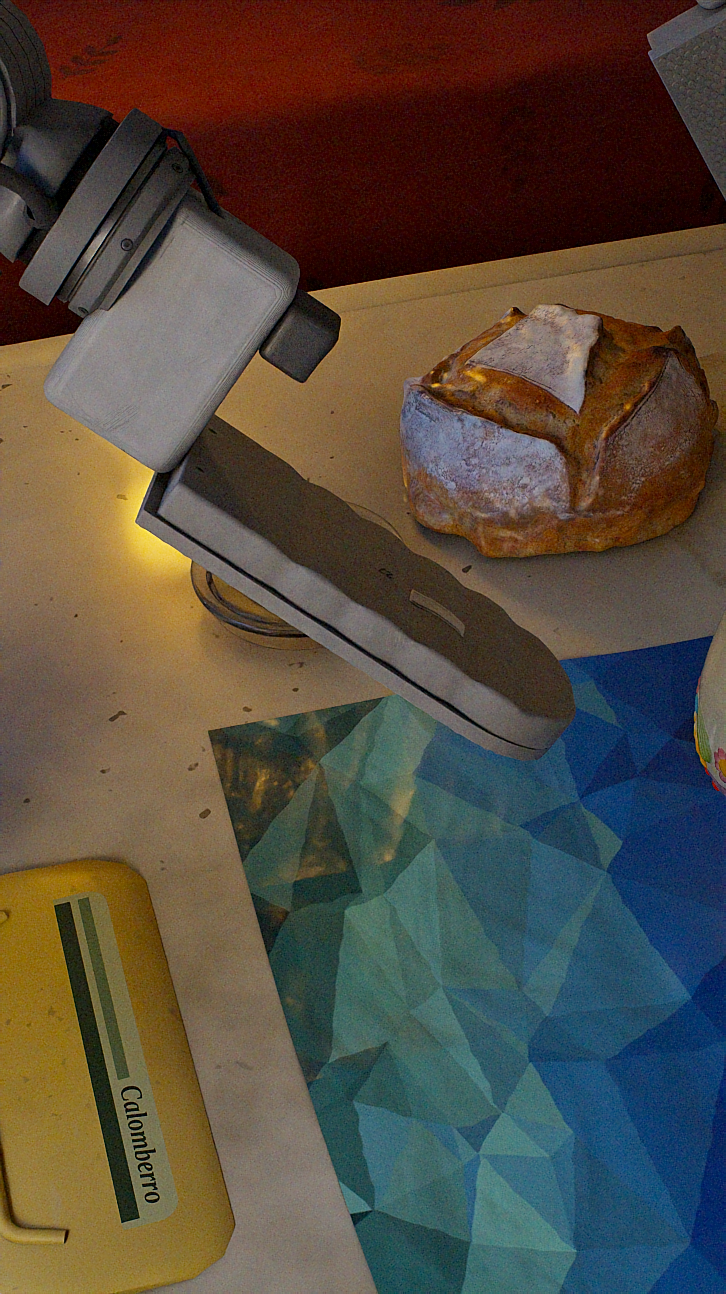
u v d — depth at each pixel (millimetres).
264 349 669
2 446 1134
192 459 679
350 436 1129
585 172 1428
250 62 1385
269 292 655
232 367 665
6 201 630
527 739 693
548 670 733
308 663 988
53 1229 746
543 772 924
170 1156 771
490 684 682
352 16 1443
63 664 994
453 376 1060
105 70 1389
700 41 843
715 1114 781
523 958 843
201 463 682
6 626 1017
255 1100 795
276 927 861
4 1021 822
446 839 895
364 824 904
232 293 655
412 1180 764
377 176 1392
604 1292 725
